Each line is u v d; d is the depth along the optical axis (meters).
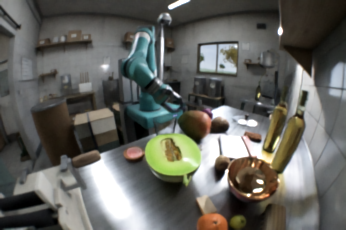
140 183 0.263
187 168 0.238
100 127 1.197
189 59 3.556
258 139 0.447
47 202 0.065
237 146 0.411
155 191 0.244
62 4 0.901
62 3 0.873
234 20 2.206
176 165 0.247
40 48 1.118
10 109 0.799
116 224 0.144
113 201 0.196
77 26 1.676
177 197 0.231
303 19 0.146
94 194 0.198
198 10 2.320
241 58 2.436
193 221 0.171
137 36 0.362
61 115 0.967
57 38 1.327
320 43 0.194
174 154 0.288
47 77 1.541
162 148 0.308
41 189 0.064
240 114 0.805
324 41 0.163
